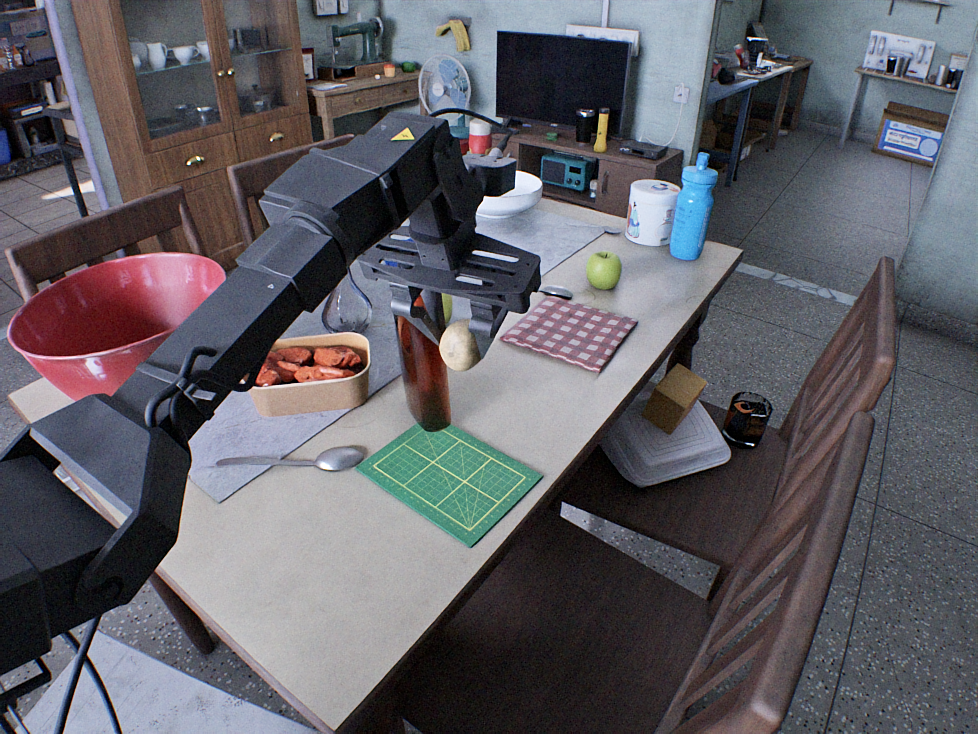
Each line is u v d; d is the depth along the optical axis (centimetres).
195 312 28.8
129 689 52.6
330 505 63.6
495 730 71.7
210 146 244.9
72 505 22.6
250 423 74.3
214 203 257.2
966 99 194.3
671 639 82.4
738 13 496.5
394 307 49.1
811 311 254.8
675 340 93.6
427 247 43.4
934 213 221.1
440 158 35.7
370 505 63.8
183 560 56.7
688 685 63.2
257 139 263.3
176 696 52.5
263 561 57.2
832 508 46.8
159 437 23.8
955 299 230.7
